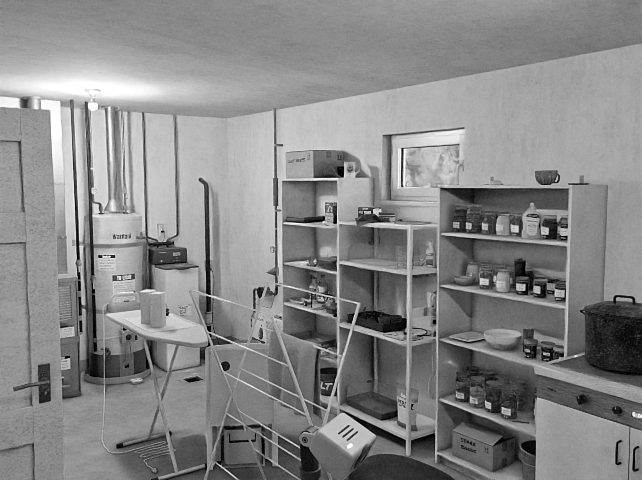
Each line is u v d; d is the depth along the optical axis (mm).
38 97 5085
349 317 4700
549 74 3619
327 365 5508
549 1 2432
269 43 3120
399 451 4244
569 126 3535
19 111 2365
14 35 2979
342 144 5179
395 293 4760
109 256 5620
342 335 4806
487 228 3731
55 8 2513
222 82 4331
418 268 4238
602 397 2818
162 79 4210
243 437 4019
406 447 4178
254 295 6340
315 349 2958
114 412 4988
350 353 4864
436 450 4060
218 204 6764
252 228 6448
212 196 6717
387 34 2940
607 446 2814
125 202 5875
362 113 4954
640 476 2705
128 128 6156
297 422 4753
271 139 6058
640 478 2705
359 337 4905
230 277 6894
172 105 5626
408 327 4097
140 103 5488
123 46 3197
